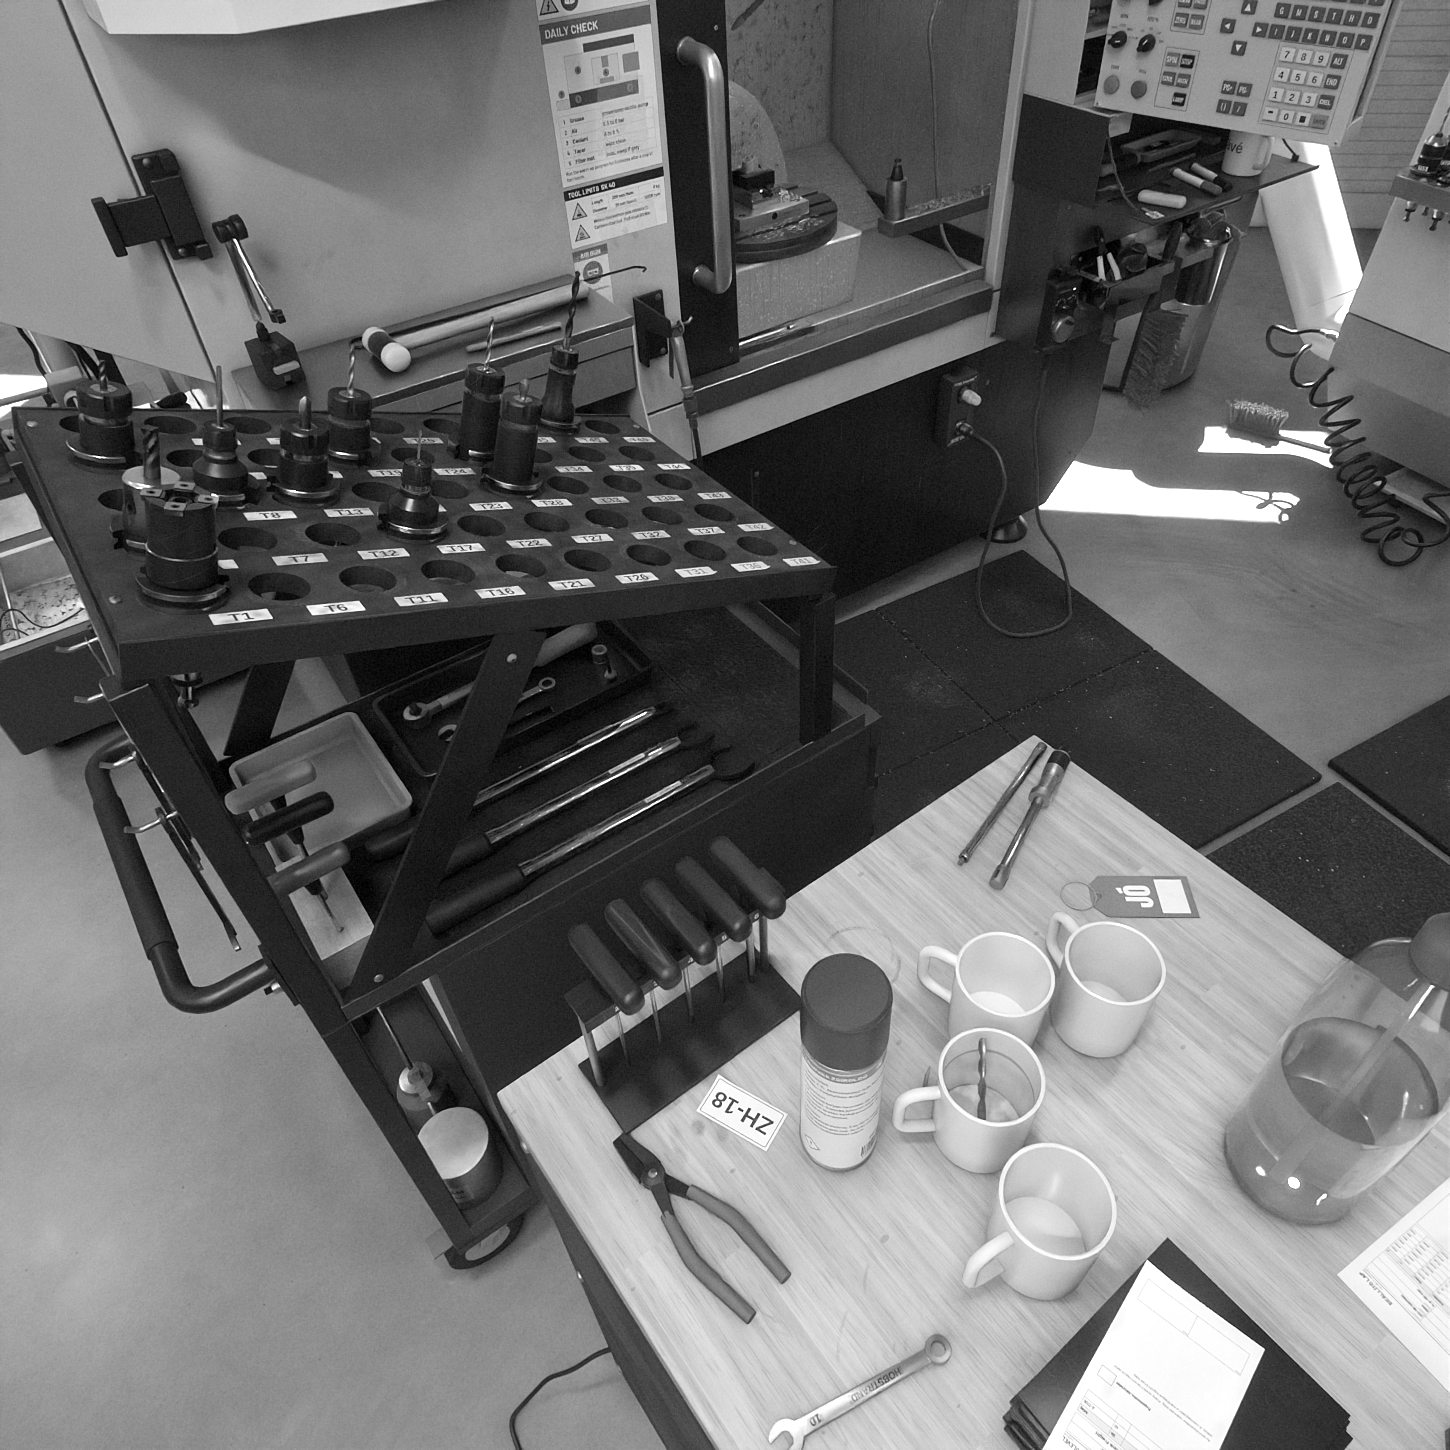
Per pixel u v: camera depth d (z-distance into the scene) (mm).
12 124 1301
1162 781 2311
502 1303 1635
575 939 814
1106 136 1954
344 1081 1909
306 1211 1747
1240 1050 930
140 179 1346
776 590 1116
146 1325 1634
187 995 981
